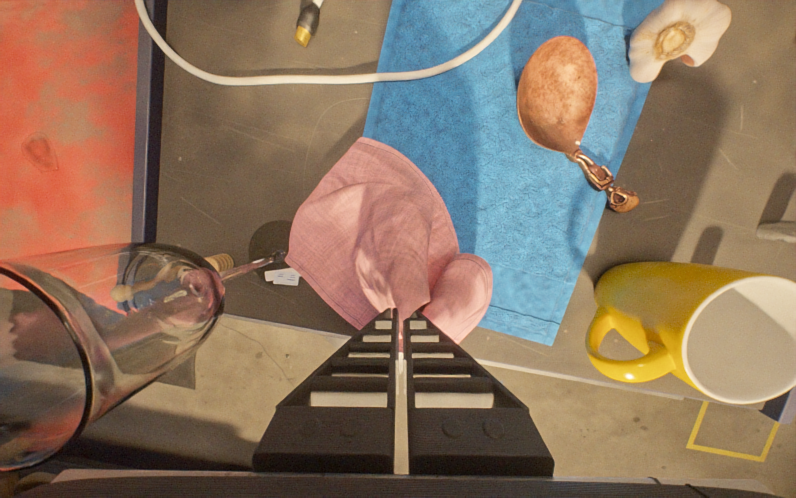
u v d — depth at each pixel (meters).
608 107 0.255
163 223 0.289
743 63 0.250
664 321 0.192
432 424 0.064
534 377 1.317
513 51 0.251
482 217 0.273
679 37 0.208
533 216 0.272
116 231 0.365
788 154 0.260
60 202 0.361
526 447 0.059
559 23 0.247
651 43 0.217
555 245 0.275
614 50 0.248
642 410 1.323
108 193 0.358
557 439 1.359
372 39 0.257
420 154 0.267
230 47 0.262
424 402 0.081
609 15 0.244
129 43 0.331
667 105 0.257
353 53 0.260
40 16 0.330
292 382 1.362
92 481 0.052
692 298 0.181
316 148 0.273
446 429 0.062
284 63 0.263
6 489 1.191
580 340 0.293
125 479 0.052
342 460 0.058
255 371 1.360
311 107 0.268
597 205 0.268
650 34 0.216
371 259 0.176
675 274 0.205
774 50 0.248
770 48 0.248
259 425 1.402
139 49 0.252
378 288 0.162
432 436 0.061
